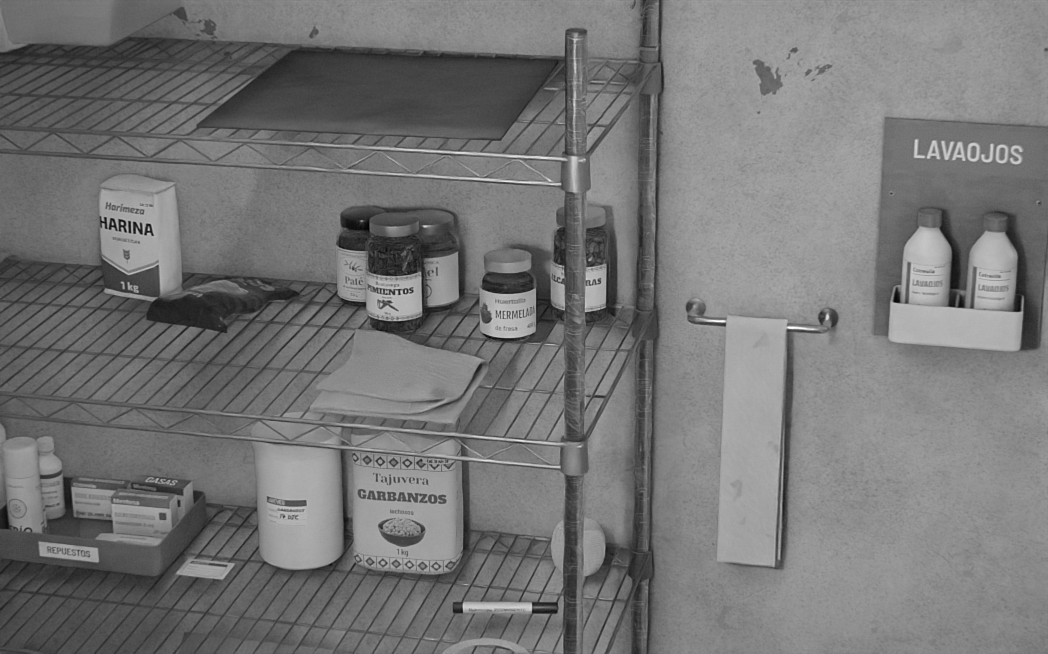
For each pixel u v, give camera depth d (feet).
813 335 9.445
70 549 9.712
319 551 9.713
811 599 9.874
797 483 9.698
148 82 9.802
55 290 10.283
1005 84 8.875
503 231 9.631
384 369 8.645
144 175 9.965
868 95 9.030
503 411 9.929
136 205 9.506
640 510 9.805
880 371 9.427
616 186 9.433
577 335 7.948
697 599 10.014
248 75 9.673
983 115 8.941
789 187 9.247
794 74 9.077
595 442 9.870
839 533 9.731
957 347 9.305
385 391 8.468
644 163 9.247
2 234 10.251
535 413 9.893
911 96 8.988
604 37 9.221
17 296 10.345
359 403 8.383
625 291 9.588
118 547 9.647
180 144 9.868
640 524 9.826
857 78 9.017
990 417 9.375
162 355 10.261
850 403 9.510
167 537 9.703
